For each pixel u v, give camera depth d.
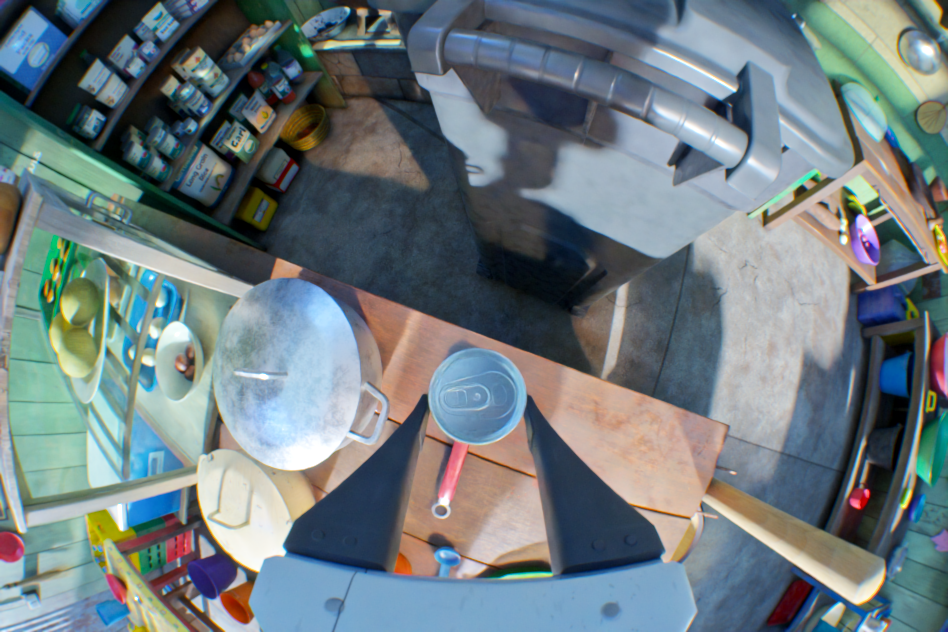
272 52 1.163
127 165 0.758
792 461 1.074
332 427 0.350
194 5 0.500
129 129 0.656
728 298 1.253
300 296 0.376
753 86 0.163
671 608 0.056
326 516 0.096
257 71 1.159
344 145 1.579
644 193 0.446
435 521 0.470
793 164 0.218
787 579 0.919
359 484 0.114
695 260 1.297
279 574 0.068
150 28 0.430
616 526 0.091
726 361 1.214
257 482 0.373
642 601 0.060
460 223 1.434
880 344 0.913
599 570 0.081
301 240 1.514
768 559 0.988
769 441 1.119
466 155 0.575
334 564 0.083
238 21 0.863
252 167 1.232
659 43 0.192
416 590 0.070
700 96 0.229
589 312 1.320
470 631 0.059
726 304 1.250
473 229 0.943
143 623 0.556
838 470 0.991
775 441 1.112
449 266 1.409
